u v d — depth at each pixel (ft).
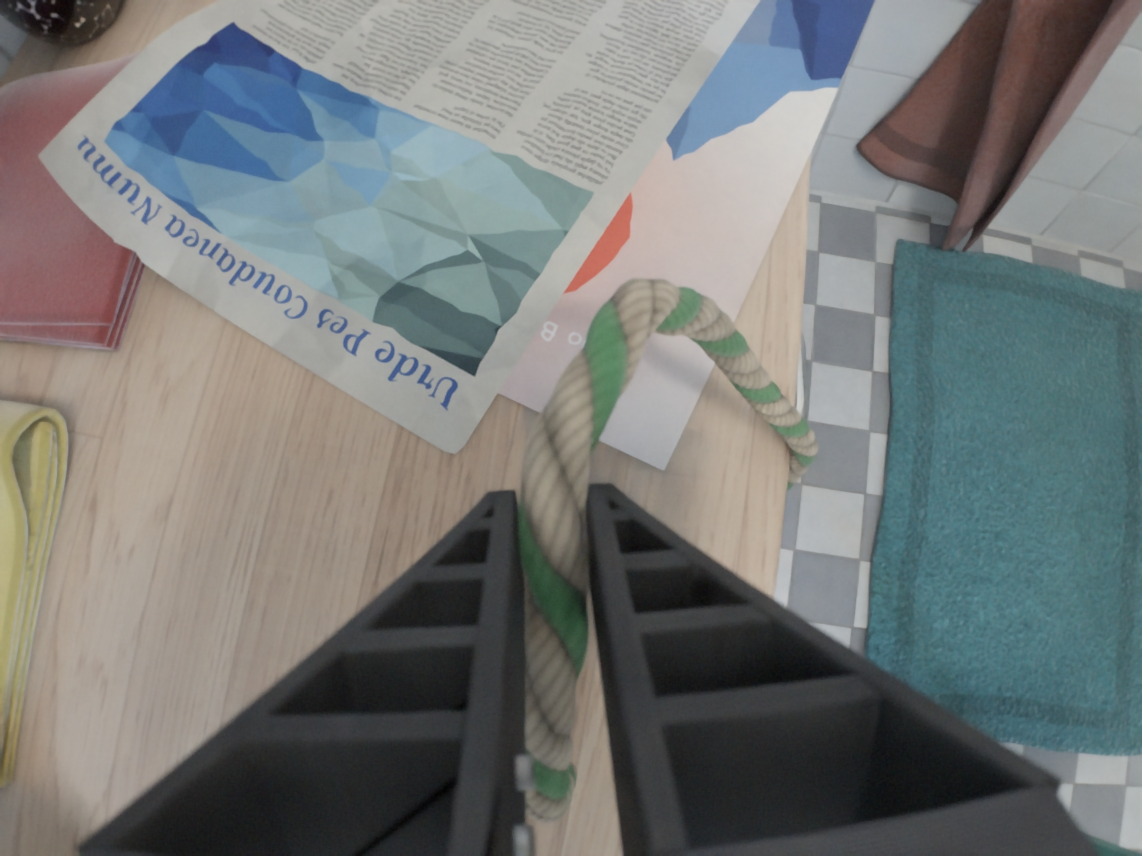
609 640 0.212
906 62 2.834
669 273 0.838
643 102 0.908
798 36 0.933
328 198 0.899
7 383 0.868
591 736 0.708
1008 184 3.163
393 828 0.183
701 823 0.187
